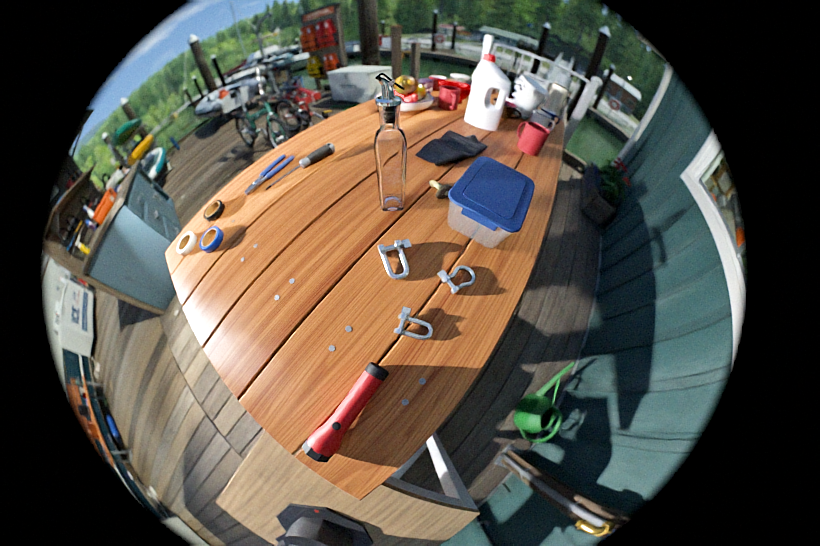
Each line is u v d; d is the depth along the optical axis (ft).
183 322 3.305
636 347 1.600
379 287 1.043
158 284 2.996
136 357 2.663
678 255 1.162
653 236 1.910
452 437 2.535
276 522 0.469
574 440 1.598
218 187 5.290
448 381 0.843
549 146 1.755
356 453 0.692
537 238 1.165
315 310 0.995
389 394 0.824
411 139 1.636
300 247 1.155
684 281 0.928
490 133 1.791
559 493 0.774
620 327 2.216
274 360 0.881
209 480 1.566
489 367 3.023
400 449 0.703
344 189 1.350
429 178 1.385
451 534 0.483
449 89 1.709
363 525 0.557
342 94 7.307
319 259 1.118
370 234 1.180
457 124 1.813
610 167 3.774
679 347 0.716
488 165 1.072
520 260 1.097
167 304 3.422
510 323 3.328
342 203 1.291
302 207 1.292
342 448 0.702
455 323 0.958
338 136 1.704
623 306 2.371
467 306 0.992
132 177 1.963
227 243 1.194
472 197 0.947
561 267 3.777
